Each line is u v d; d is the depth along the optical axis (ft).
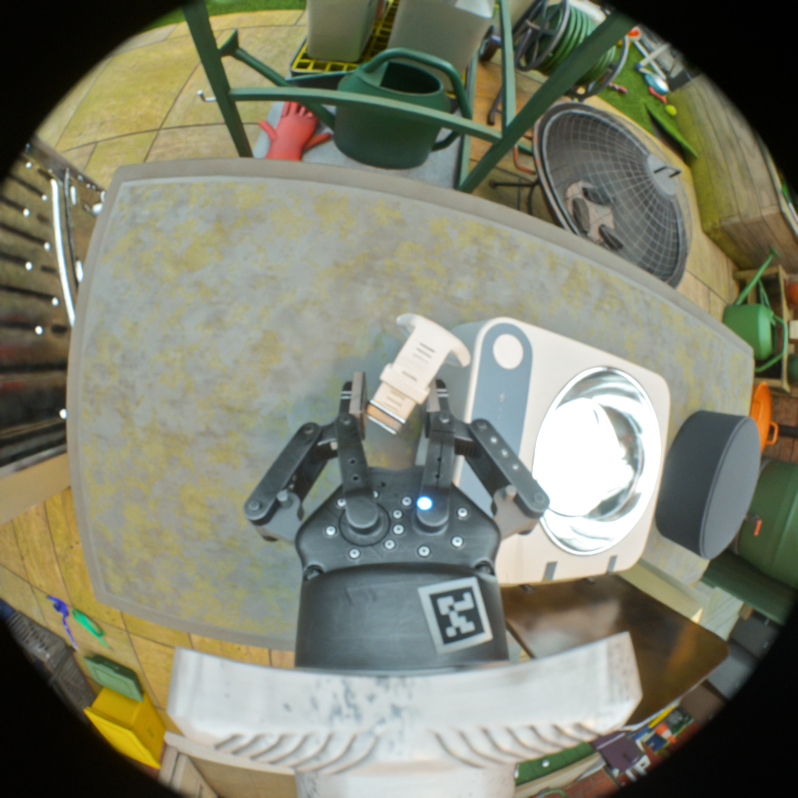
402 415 0.616
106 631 2.484
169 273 0.794
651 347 1.125
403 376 0.583
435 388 0.610
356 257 0.892
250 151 1.755
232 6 1.887
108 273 0.747
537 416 0.741
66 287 1.333
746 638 5.380
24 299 0.938
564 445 0.914
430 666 0.217
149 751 1.891
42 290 1.080
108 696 2.132
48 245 1.141
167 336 0.815
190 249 0.799
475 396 0.709
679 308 1.149
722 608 5.353
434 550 0.382
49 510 2.259
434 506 0.399
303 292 0.877
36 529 2.215
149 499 0.846
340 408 0.592
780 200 1.731
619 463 0.945
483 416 0.712
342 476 0.444
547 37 1.572
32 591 2.184
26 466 0.752
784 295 2.633
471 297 0.963
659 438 0.836
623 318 1.081
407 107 1.282
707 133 2.662
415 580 0.276
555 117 1.664
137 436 0.820
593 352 0.786
